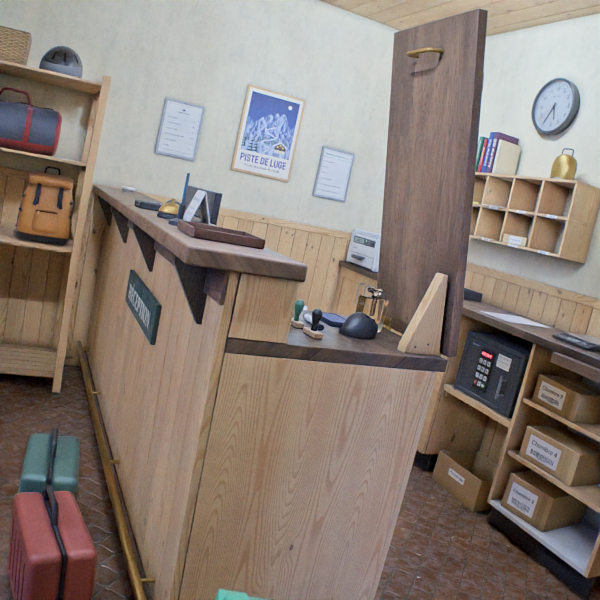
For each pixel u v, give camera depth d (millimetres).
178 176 3591
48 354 3371
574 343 2412
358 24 3825
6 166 3197
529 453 2520
